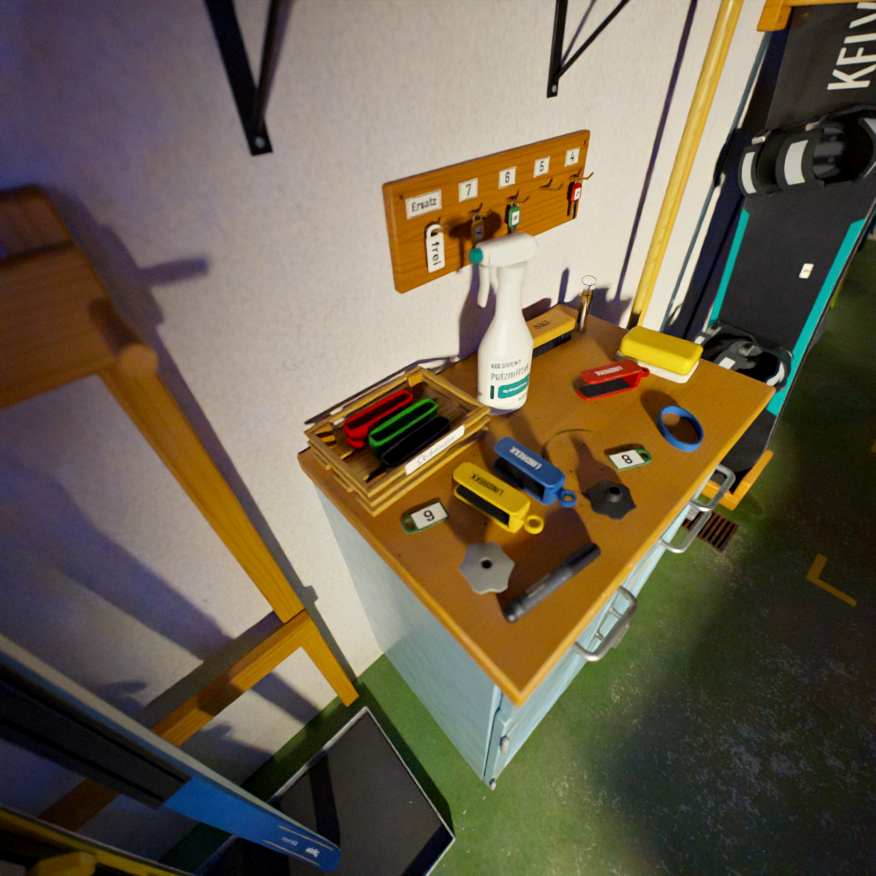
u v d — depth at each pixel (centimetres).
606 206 84.5
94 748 38.8
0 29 26.8
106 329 26.7
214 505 50.2
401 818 93.5
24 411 37.1
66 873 42.4
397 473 50.7
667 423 62.0
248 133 37.9
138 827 79.9
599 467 56.4
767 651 115.6
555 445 59.7
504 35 50.8
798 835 89.7
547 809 94.3
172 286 40.1
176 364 43.8
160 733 61.0
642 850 89.0
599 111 69.2
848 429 174.5
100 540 47.5
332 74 40.5
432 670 68.7
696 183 107.9
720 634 119.2
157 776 44.8
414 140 49.6
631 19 63.9
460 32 47.0
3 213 27.6
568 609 43.0
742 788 95.5
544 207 68.8
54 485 41.6
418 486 55.4
